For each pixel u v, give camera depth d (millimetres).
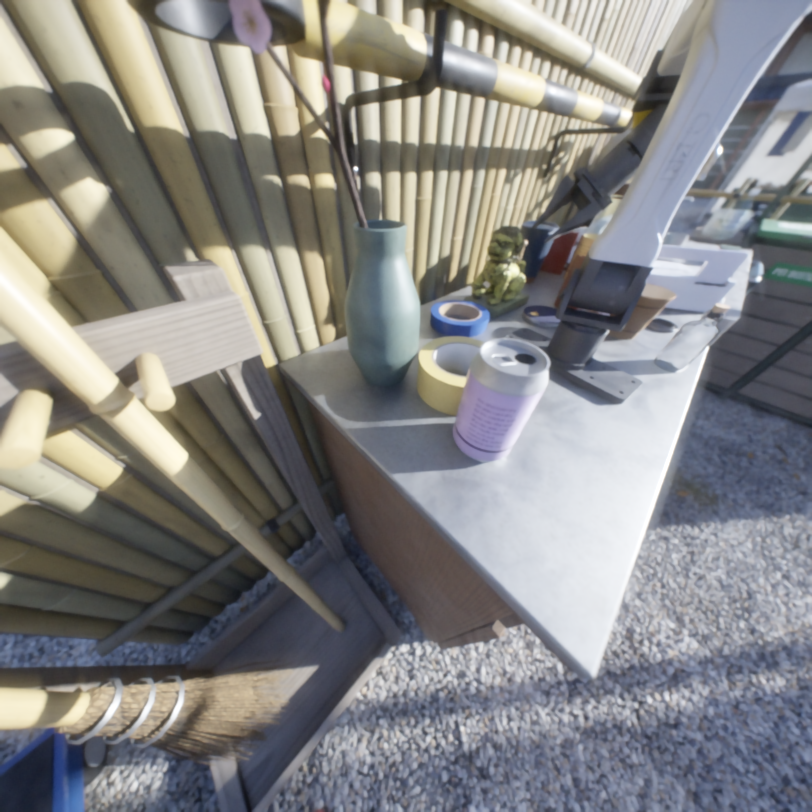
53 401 202
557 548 218
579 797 609
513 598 193
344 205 429
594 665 168
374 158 419
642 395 362
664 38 833
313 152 362
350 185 220
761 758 649
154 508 475
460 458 282
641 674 757
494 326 504
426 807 604
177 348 240
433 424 317
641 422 325
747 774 634
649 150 268
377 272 263
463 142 529
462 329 459
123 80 237
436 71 259
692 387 376
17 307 156
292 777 619
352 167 396
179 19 192
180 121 275
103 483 397
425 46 265
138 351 222
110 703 326
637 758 651
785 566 975
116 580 500
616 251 303
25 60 206
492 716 696
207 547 621
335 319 537
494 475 268
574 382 381
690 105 229
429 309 556
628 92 835
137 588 542
